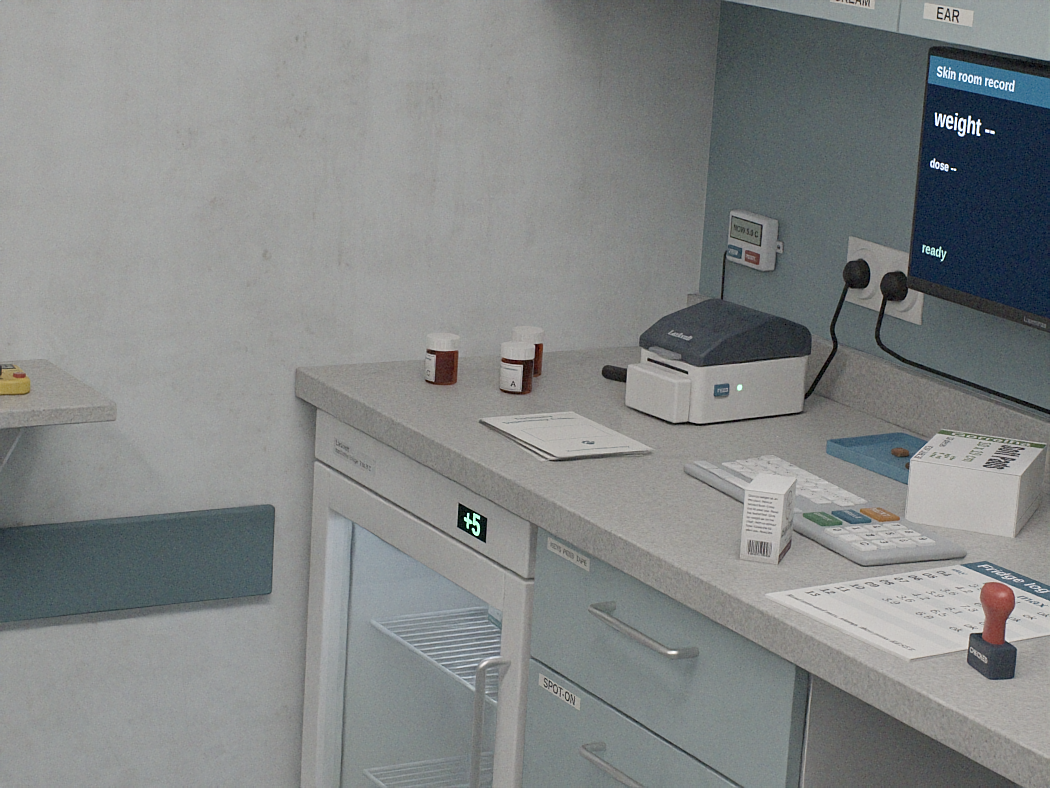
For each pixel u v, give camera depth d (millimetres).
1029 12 2645
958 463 2904
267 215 3414
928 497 2912
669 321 3360
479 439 3166
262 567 3505
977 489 2891
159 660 3482
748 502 2729
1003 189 3061
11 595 3339
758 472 3037
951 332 3287
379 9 3426
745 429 3295
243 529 3479
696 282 3764
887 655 2472
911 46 3320
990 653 2417
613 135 3642
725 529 2852
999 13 2684
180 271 3372
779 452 3192
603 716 2898
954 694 2377
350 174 3459
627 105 3642
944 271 3162
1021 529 2923
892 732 2659
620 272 3698
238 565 3487
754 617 2600
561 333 3673
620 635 2857
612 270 3691
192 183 3353
